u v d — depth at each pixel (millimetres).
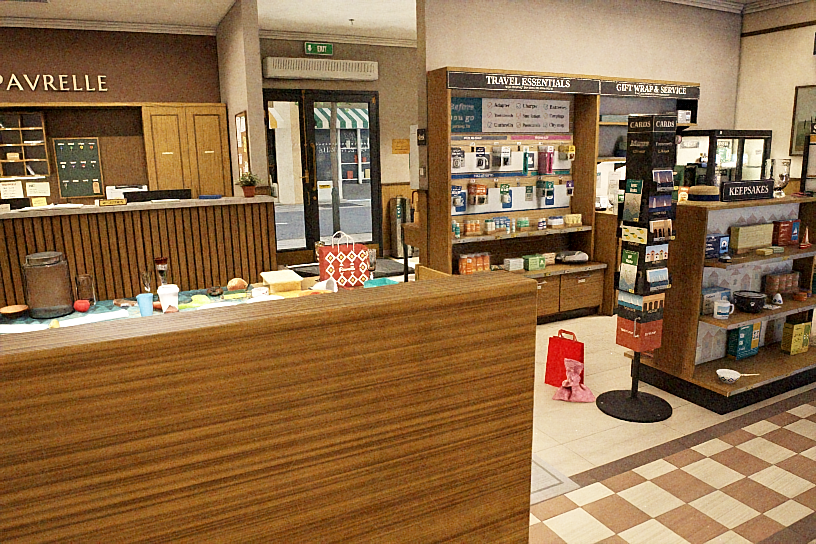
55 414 128
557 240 5283
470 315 174
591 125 4937
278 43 6966
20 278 4198
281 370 150
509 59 4754
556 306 4849
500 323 180
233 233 4839
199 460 145
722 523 2232
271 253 5014
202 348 140
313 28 6806
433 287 176
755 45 5844
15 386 123
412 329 166
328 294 170
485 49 4638
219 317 148
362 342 159
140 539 142
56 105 5683
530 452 196
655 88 5158
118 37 6200
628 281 3090
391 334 163
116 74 6257
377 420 166
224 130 6452
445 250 4492
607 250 5002
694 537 2158
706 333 3457
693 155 5900
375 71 7328
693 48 5682
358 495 168
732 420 3082
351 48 7378
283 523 159
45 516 131
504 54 4724
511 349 184
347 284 3049
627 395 3354
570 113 5092
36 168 6058
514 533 199
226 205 4773
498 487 192
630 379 3677
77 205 4356
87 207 4321
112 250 4447
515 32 4734
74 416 130
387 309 161
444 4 4409
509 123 4818
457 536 188
